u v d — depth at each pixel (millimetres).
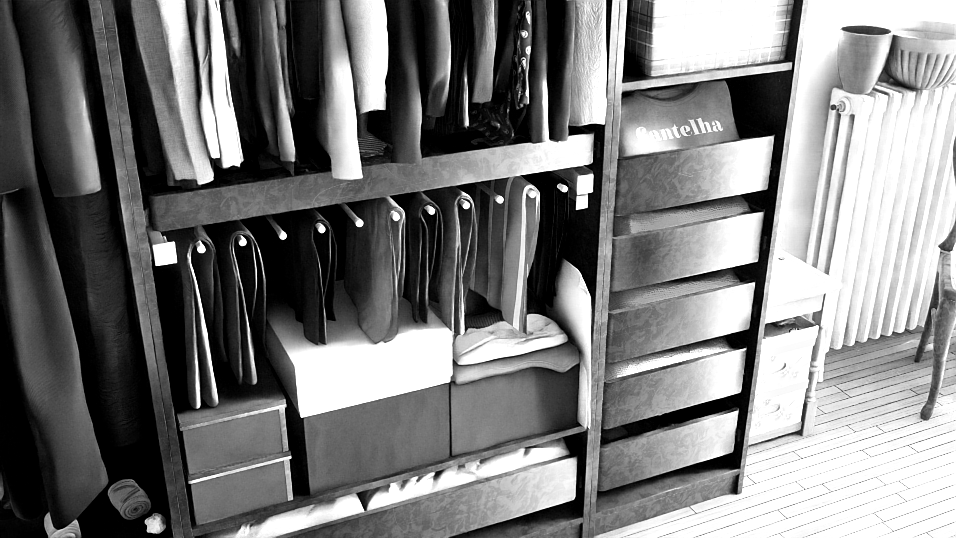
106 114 1721
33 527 2135
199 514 2132
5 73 1624
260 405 2084
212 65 1806
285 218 2150
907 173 3155
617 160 2232
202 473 2091
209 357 2018
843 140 3069
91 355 1991
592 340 2383
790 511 2759
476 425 2355
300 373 2096
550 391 2410
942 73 2950
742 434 2749
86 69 1776
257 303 2074
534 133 2033
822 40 3069
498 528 2561
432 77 1909
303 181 1929
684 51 2195
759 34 2261
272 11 1773
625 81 2153
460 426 2336
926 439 3072
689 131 2392
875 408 3227
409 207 2146
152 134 1968
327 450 2205
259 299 2063
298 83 1854
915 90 3062
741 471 2794
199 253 2105
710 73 2227
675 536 2666
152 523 2105
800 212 3314
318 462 2208
